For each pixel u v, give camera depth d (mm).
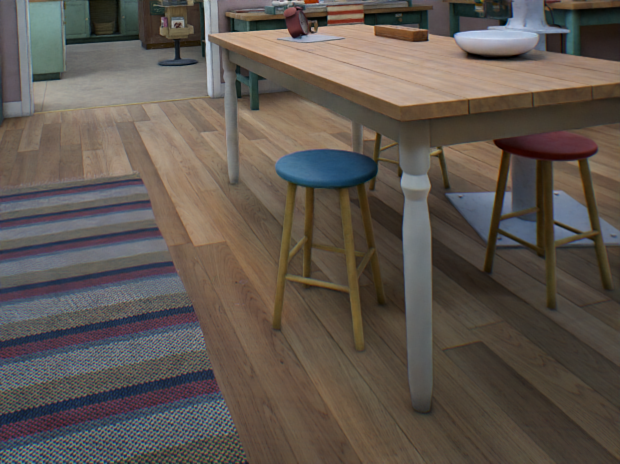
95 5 10326
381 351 1618
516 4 2359
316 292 1928
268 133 3864
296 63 1923
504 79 1524
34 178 3157
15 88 4607
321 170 1704
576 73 1568
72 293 1971
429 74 1635
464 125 1406
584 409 1382
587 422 1343
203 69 6606
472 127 1413
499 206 1981
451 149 3382
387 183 2882
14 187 3028
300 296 1909
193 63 7050
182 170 3193
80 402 1460
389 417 1380
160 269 2109
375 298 1880
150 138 3855
